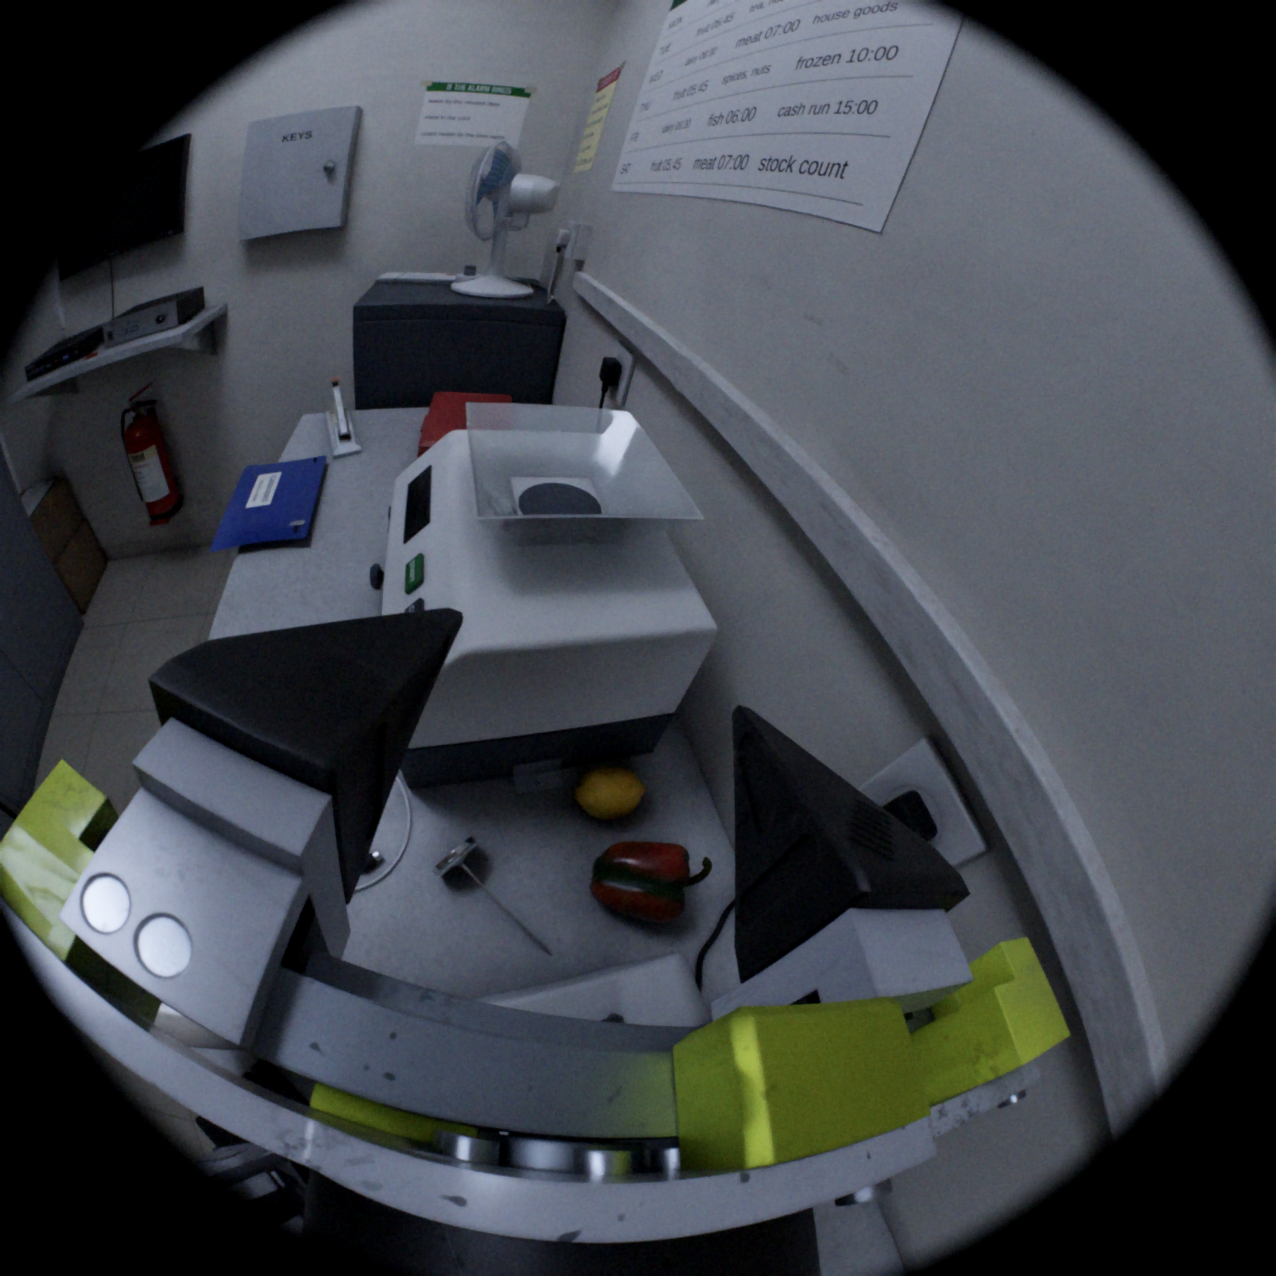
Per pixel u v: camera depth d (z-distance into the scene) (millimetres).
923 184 186
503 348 950
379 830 393
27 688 622
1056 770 185
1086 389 147
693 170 415
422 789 434
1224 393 77
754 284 371
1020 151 115
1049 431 174
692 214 440
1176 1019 73
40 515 702
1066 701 182
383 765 61
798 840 71
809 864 67
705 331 458
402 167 792
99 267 460
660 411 576
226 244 710
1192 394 94
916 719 278
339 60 418
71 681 849
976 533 228
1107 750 158
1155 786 130
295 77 397
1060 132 84
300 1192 103
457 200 937
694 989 233
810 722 377
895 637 268
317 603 541
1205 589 107
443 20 430
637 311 592
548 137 856
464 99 681
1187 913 95
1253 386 60
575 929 385
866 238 246
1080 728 173
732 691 484
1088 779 167
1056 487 177
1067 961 142
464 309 846
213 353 938
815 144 249
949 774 249
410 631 76
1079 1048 124
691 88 369
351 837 50
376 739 56
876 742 311
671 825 481
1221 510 94
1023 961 52
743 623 457
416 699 76
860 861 58
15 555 562
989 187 147
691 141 403
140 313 585
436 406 795
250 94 362
